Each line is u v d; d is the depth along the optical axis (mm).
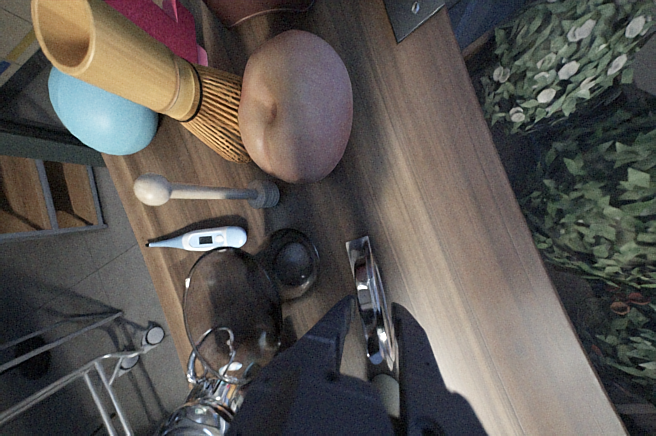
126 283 1608
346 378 58
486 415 167
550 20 465
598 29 441
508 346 159
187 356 242
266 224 203
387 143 168
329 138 118
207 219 220
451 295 165
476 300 161
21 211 1387
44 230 1351
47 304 1820
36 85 1634
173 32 172
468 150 154
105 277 1654
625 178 424
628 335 524
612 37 434
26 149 588
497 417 165
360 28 167
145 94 111
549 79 477
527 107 509
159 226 237
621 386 549
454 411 53
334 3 170
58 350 1831
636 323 504
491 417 166
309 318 199
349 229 182
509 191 151
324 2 172
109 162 246
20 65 1493
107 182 1569
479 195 155
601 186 459
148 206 238
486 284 159
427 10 152
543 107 505
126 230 1566
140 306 1593
